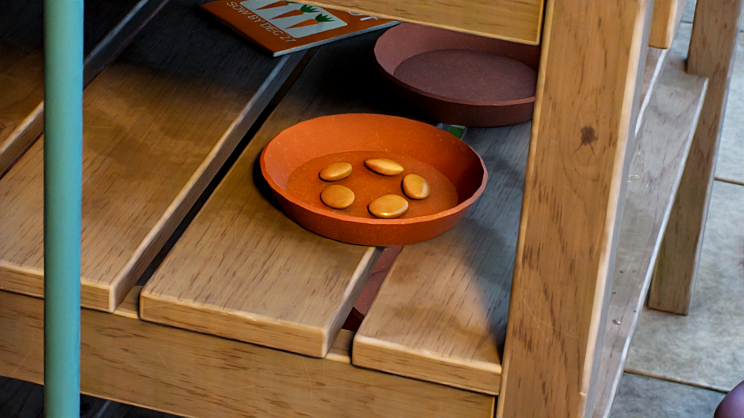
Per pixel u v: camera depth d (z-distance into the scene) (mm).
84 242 1080
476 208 1143
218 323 1037
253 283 1056
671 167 1829
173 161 1165
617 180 938
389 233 1085
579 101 923
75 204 804
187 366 1063
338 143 1177
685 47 2737
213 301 1038
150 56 1283
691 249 2097
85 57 1276
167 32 1316
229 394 1064
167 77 1259
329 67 1288
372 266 1104
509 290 1069
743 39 2772
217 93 1245
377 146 1181
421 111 1231
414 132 1179
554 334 985
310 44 1309
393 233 1085
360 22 1342
